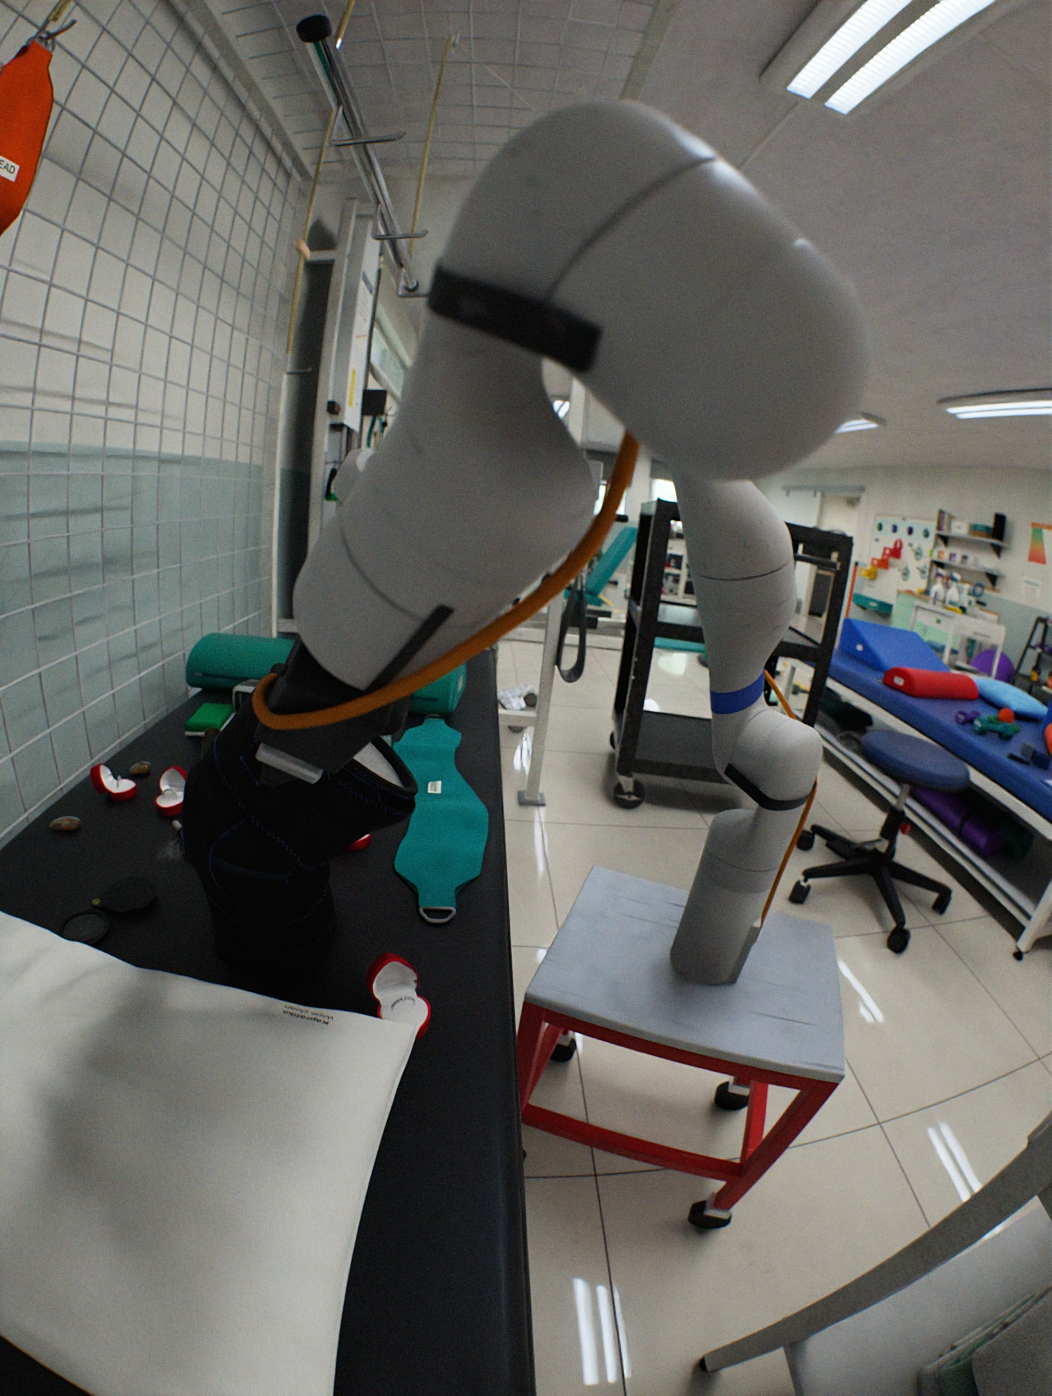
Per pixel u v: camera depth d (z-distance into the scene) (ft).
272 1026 1.058
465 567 0.528
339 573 0.603
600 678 11.754
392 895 1.961
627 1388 1.238
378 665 0.673
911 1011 3.472
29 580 2.328
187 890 1.807
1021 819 5.873
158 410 3.253
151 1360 0.342
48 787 2.642
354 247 5.174
